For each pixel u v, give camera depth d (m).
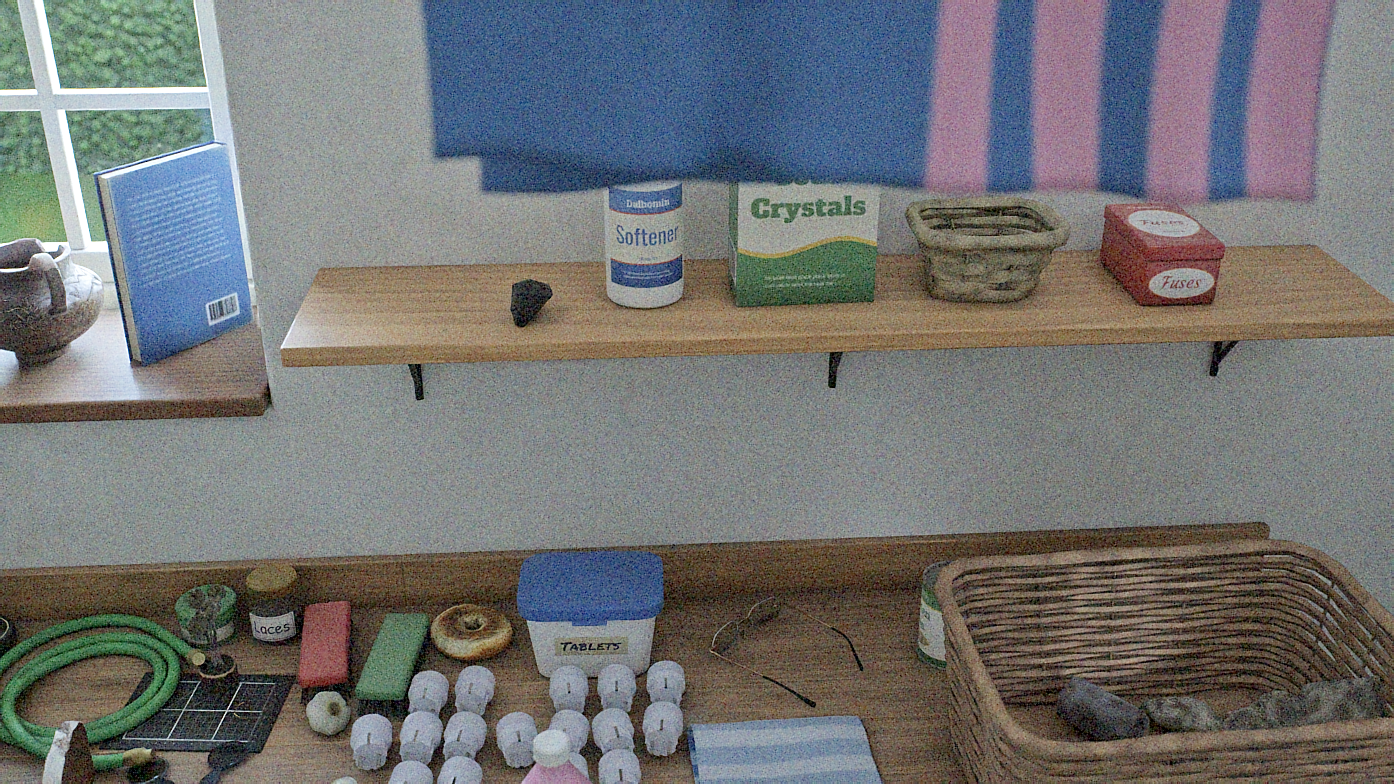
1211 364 1.707
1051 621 1.535
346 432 1.663
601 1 0.540
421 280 1.533
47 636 1.678
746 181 0.626
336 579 1.729
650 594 1.585
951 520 1.785
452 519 1.727
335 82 1.482
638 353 1.400
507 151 0.573
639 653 1.609
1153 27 0.561
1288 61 0.579
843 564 1.777
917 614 1.747
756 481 1.737
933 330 1.417
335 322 1.427
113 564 1.718
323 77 1.479
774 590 1.787
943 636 1.625
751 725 1.518
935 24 0.550
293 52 1.465
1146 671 1.575
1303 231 1.646
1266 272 1.566
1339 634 1.486
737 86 0.573
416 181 1.536
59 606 1.715
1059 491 1.778
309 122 1.498
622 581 1.615
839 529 1.778
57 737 1.396
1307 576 1.532
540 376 1.651
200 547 1.717
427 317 1.440
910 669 1.646
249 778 1.472
